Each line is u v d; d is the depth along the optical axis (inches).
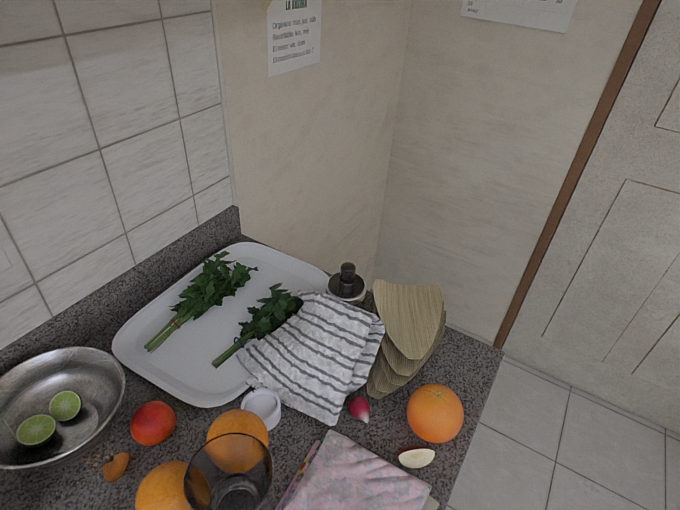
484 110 54.60
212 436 21.00
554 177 54.43
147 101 26.09
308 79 39.82
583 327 63.85
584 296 61.22
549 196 55.98
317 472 22.05
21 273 23.34
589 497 57.45
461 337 30.44
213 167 33.09
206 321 29.88
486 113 54.66
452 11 50.66
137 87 25.18
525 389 70.10
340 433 24.29
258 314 29.39
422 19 52.80
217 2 28.01
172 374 26.41
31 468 19.77
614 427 65.79
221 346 28.30
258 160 37.84
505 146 55.57
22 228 22.51
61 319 25.84
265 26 32.55
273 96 36.39
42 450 22.27
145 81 25.48
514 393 69.37
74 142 23.20
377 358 27.63
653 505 57.18
